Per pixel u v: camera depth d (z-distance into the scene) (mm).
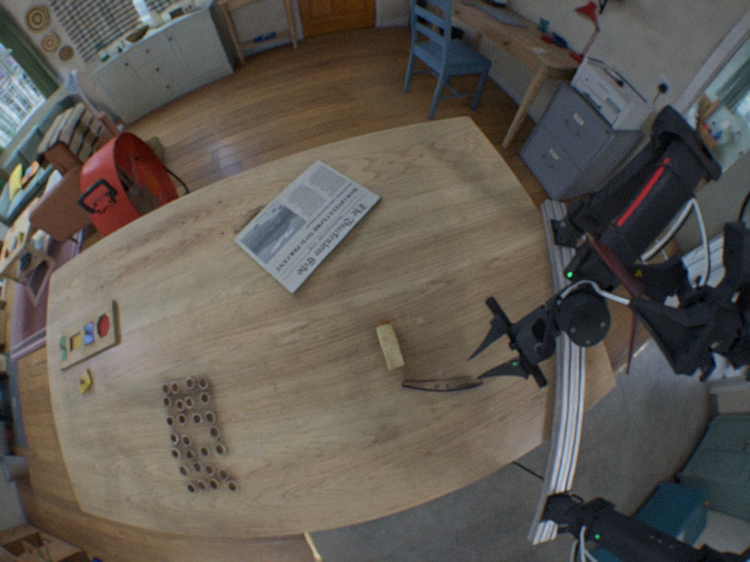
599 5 636
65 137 844
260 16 1909
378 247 556
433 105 1629
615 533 136
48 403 997
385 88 1897
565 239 499
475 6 1241
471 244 555
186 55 1706
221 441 420
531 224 571
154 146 1731
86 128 1038
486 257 543
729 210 707
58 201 1029
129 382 453
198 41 1637
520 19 1211
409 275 533
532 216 579
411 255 548
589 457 930
